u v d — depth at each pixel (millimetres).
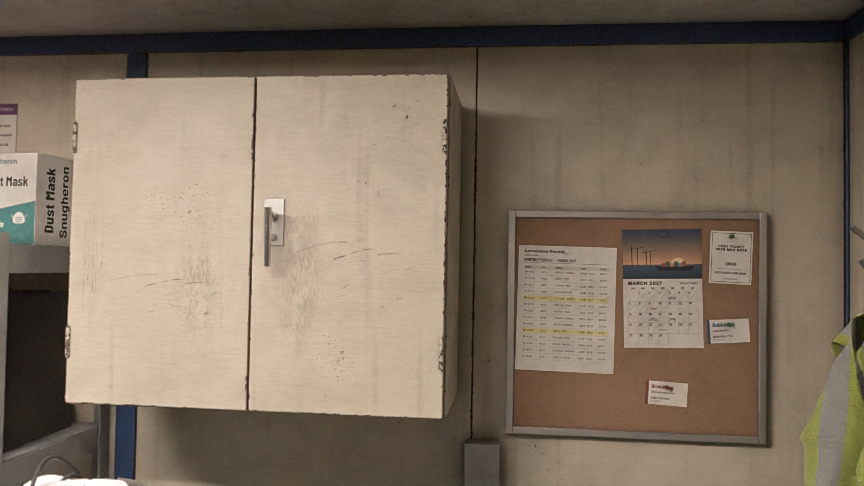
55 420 1614
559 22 1624
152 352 1404
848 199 1554
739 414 1554
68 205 1641
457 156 1550
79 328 1423
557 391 1600
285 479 1679
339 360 1361
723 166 1592
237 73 1728
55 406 1613
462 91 1664
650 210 1607
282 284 1379
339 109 1379
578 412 1593
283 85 1393
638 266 1589
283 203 1382
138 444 1723
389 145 1365
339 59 1700
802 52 1581
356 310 1361
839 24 1569
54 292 1604
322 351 1366
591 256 1601
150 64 1754
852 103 1544
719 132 1596
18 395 1484
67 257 1563
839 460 1341
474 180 1655
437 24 1652
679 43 1611
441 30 1669
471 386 1642
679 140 1605
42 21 1674
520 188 1641
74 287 1428
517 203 1641
